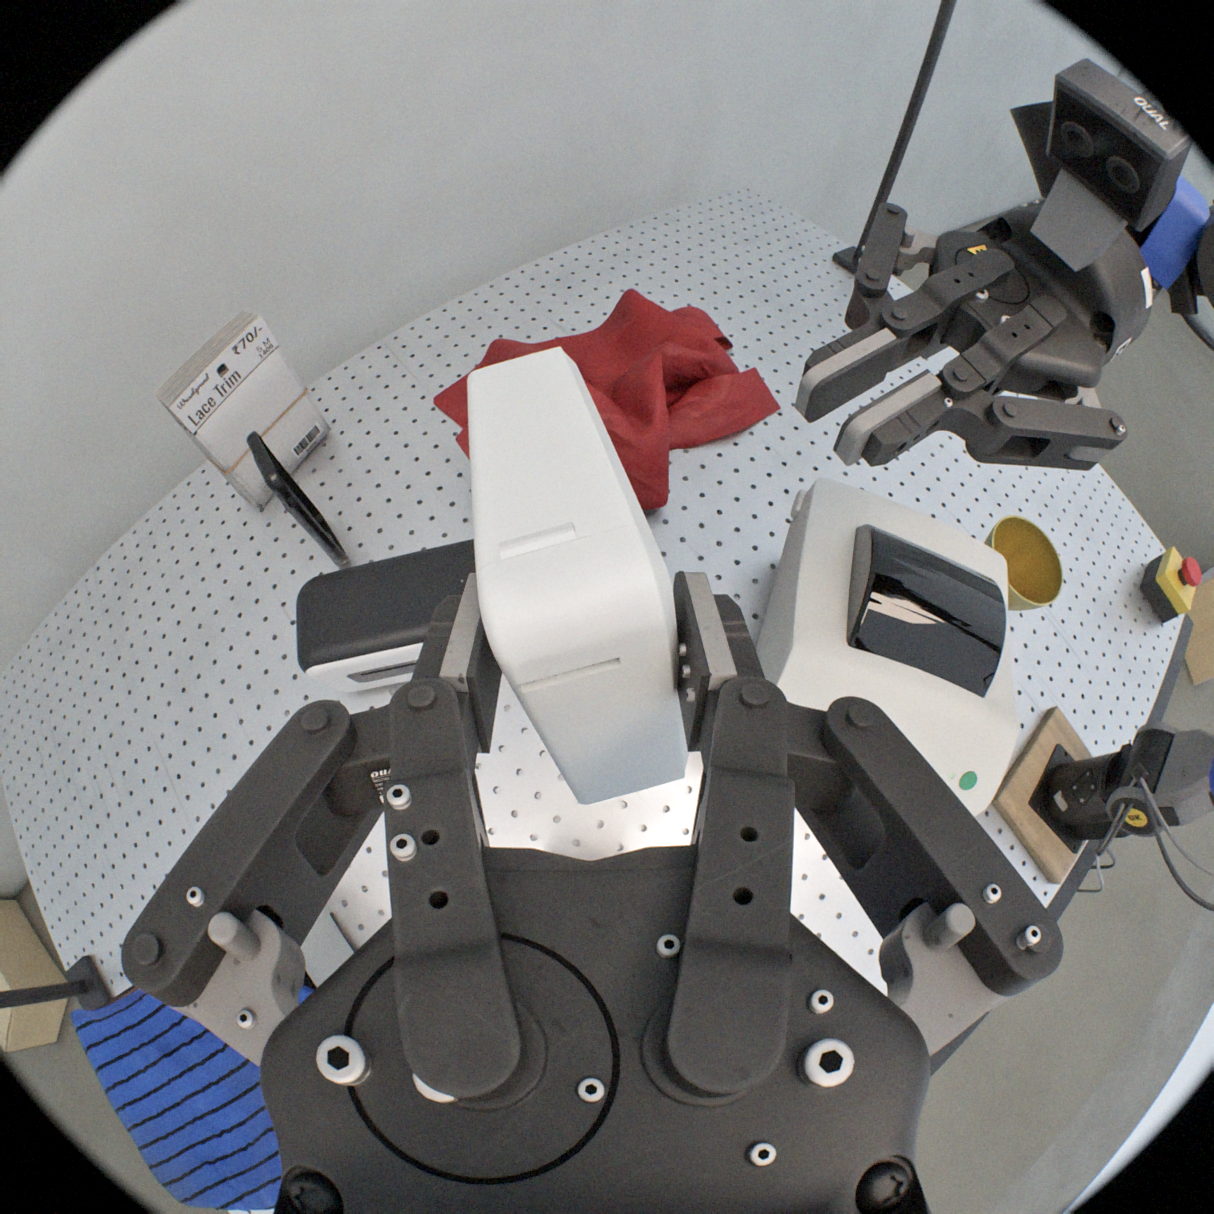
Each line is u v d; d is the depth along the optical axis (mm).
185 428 408
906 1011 55
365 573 408
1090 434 128
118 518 677
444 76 499
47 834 397
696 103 770
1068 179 100
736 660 109
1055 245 120
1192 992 874
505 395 152
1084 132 76
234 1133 240
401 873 61
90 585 508
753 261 696
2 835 775
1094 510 566
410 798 69
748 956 52
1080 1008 897
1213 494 1531
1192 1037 795
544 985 56
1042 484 574
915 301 148
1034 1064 853
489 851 71
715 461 563
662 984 56
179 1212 587
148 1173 631
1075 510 563
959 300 143
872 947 400
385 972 55
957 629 317
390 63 436
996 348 136
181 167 375
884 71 872
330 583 404
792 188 1157
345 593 401
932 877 67
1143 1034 859
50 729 442
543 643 102
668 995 55
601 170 815
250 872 63
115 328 469
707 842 66
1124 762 340
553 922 62
